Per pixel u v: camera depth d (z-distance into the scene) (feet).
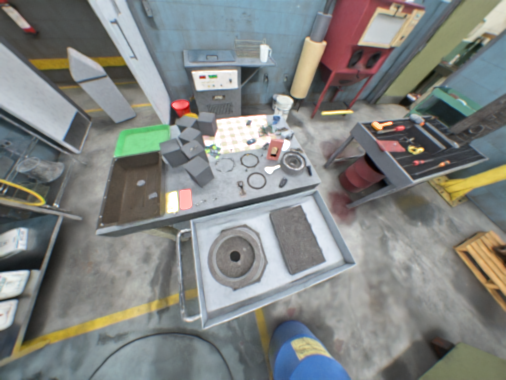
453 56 9.241
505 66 5.193
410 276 4.703
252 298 1.867
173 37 5.052
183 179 2.386
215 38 5.428
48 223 3.784
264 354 3.435
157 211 1.817
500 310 4.408
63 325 3.265
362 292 4.336
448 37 7.199
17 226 3.653
